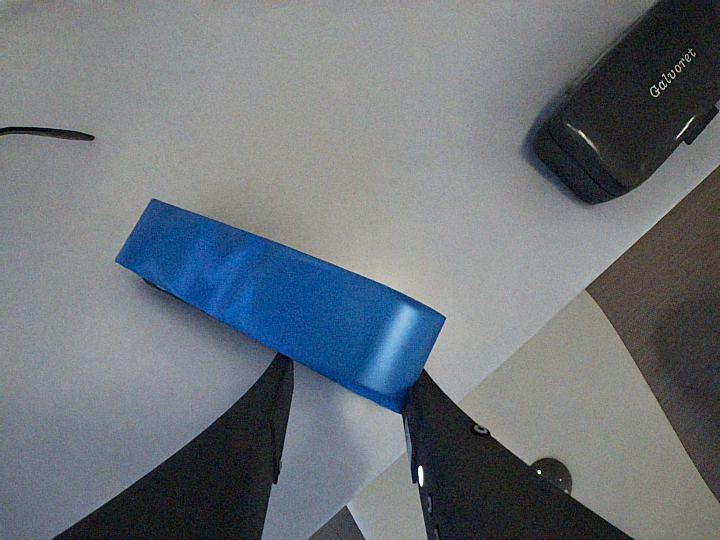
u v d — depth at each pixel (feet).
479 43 1.055
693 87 0.935
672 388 3.614
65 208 0.907
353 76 1.010
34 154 0.914
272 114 0.979
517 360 1.978
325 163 0.978
